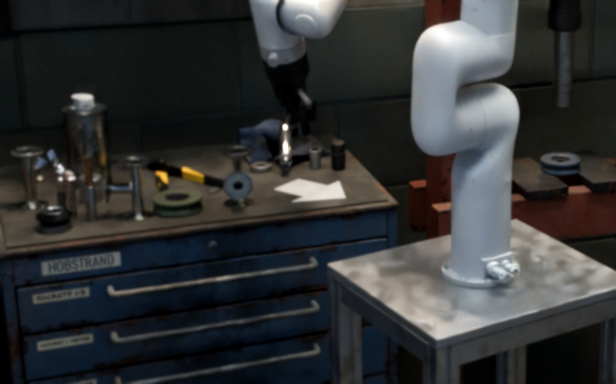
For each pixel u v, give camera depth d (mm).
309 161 2678
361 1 2847
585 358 3352
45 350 2292
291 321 2460
